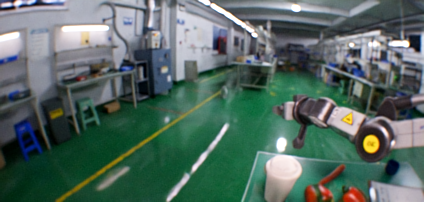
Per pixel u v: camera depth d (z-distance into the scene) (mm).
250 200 412
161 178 1434
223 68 9887
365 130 147
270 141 2172
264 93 4601
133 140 2039
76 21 2099
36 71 1530
